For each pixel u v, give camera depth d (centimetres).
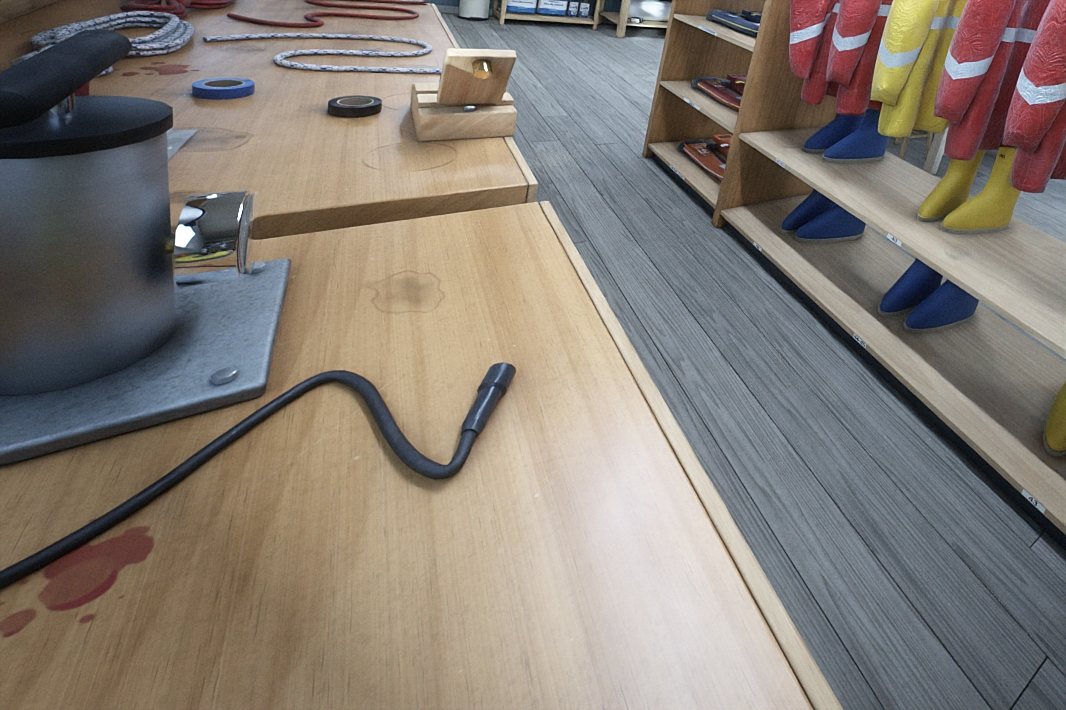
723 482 111.7
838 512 109.7
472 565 27.8
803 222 202.5
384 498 30.2
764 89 201.2
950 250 140.2
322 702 22.3
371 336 40.9
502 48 426.8
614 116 317.6
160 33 90.6
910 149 354.8
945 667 87.8
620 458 34.9
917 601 96.4
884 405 139.2
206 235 34.0
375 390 35.9
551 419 36.7
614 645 25.7
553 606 26.8
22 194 28.2
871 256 195.2
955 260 135.5
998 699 84.9
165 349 35.5
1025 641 93.3
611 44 512.4
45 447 29.1
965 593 99.1
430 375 38.4
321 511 29.0
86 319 31.5
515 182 67.9
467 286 48.0
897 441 129.0
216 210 35.0
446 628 25.3
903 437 130.5
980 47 119.8
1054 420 126.5
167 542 26.6
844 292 170.5
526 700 23.4
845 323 155.7
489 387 36.8
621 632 26.2
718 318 160.7
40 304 30.0
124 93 73.1
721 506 33.0
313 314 41.9
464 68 71.3
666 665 25.3
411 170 66.3
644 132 300.5
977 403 134.2
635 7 577.5
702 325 156.5
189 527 27.3
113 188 30.7
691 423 124.0
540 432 35.6
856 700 81.9
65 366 31.6
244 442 31.8
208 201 35.4
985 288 125.1
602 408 38.2
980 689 85.8
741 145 204.3
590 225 198.2
